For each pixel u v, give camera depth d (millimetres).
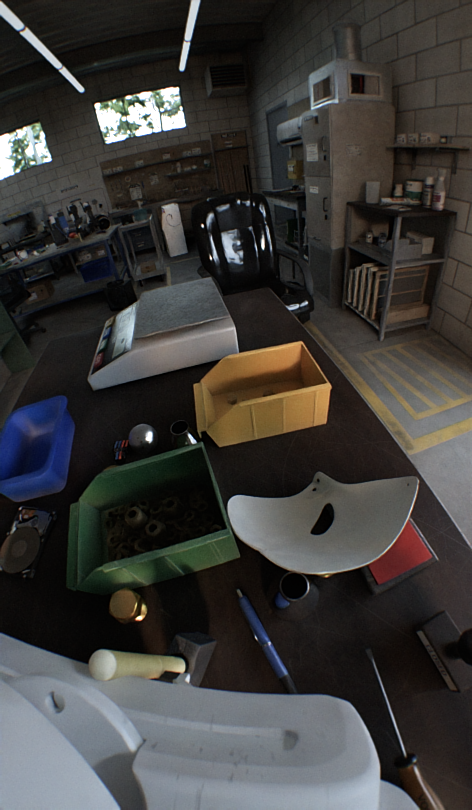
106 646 226
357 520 261
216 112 4292
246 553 290
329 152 1729
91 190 4679
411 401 1574
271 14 2394
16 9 1371
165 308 573
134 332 554
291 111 2944
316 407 383
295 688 183
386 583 233
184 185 5028
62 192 4568
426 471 1228
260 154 4582
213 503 337
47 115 3681
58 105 3629
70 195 4643
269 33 2650
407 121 1578
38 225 4817
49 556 303
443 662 164
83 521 305
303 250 2867
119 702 74
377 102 1528
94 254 5421
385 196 1977
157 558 229
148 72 3635
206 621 241
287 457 378
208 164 4751
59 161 4234
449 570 235
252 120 4369
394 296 2031
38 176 4288
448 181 1492
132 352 498
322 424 412
